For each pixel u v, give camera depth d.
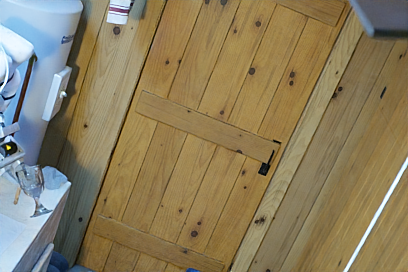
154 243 3.490
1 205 2.274
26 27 2.528
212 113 3.199
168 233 3.478
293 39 3.019
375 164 2.232
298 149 3.170
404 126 2.085
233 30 3.035
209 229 3.442
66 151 3.331
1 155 1.954
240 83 3.126
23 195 2.380
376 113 2.457
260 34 3.028
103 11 3.038
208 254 3.500
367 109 3.073
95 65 3.141
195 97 3.177
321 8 2.934
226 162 3.288
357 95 3.054
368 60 2.986
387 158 2.131
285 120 3.170
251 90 3.133
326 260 2.359
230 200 3.364
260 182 3.308
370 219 2.064
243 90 3.138
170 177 3.356
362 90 3.042
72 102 3.226
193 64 3.117
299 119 3.165
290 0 2.937
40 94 2.730
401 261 1.695
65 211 3.464
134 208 3.445
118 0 2.514
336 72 3.008
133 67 3.107
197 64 3.115
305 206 3.297
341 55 2.976
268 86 3.116
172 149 3.294
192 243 3.485
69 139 3.303
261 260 3.443
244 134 3.202
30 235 2.185
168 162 3.323
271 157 3.209
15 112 2.640
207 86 3.150
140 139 3.293
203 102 3.183
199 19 3.033
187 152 3.291
